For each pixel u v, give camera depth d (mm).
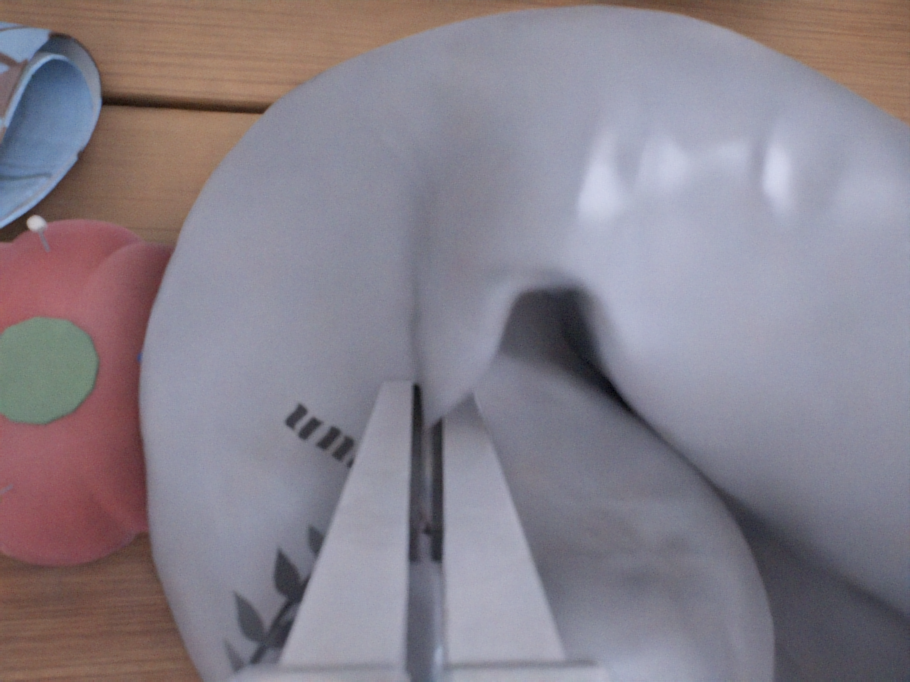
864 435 97
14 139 172
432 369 109
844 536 109
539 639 85
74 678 151
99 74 179
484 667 80
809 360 99
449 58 116
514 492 137
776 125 105
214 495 115
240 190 126
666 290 97
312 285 126
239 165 129
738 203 100
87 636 153
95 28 187
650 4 215
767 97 107
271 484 119
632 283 95
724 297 99
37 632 152
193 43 190
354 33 198
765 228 100
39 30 162
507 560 94
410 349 124
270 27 195
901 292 98
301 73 193
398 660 82
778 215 101
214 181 131
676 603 124
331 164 121
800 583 159
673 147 99
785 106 107
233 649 108
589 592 124
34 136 173
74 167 178
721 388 101
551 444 136
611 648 116
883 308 97
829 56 220
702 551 130
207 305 124
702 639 122
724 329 99
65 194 176
